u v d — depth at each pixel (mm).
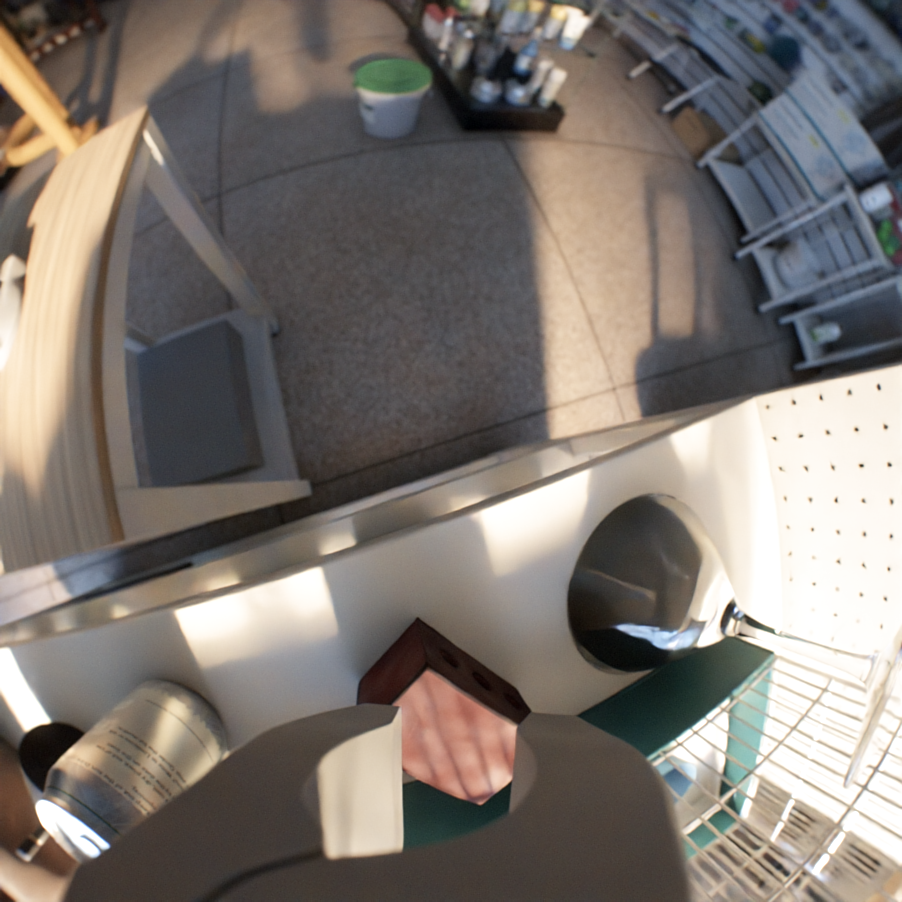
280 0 824
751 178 1170
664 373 1076
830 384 161
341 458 883
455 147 974
